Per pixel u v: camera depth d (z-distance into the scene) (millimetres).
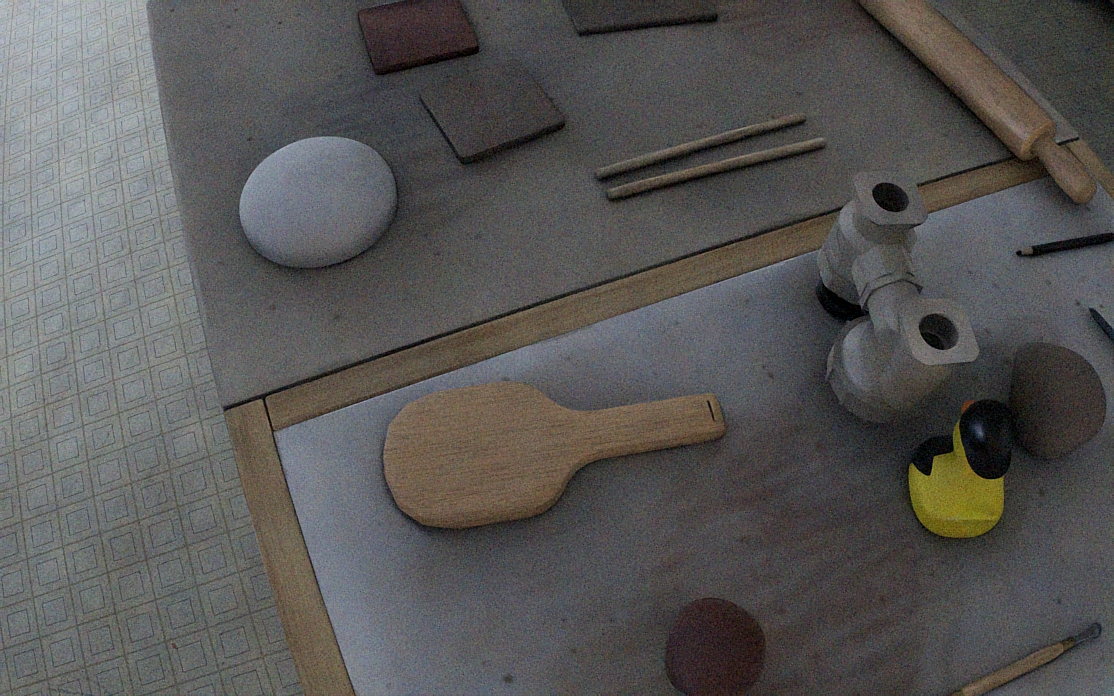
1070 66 2156
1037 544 568
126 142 1903
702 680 483
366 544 564
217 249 686
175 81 794
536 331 652
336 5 853
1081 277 694
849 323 620
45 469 1474
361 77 793
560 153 744
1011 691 515
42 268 1711
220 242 690
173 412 1543
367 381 627
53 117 1957
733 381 632
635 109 775
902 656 529
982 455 526
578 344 646
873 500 585
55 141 1911
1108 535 571
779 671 525
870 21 863
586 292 671
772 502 584
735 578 556
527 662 527
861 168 747
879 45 842
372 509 576
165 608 1355
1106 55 2204
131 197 1813
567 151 746
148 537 1418
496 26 834
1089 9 2328
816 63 820
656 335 651
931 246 704
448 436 587
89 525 1423
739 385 631
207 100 779
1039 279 691
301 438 601
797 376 636
